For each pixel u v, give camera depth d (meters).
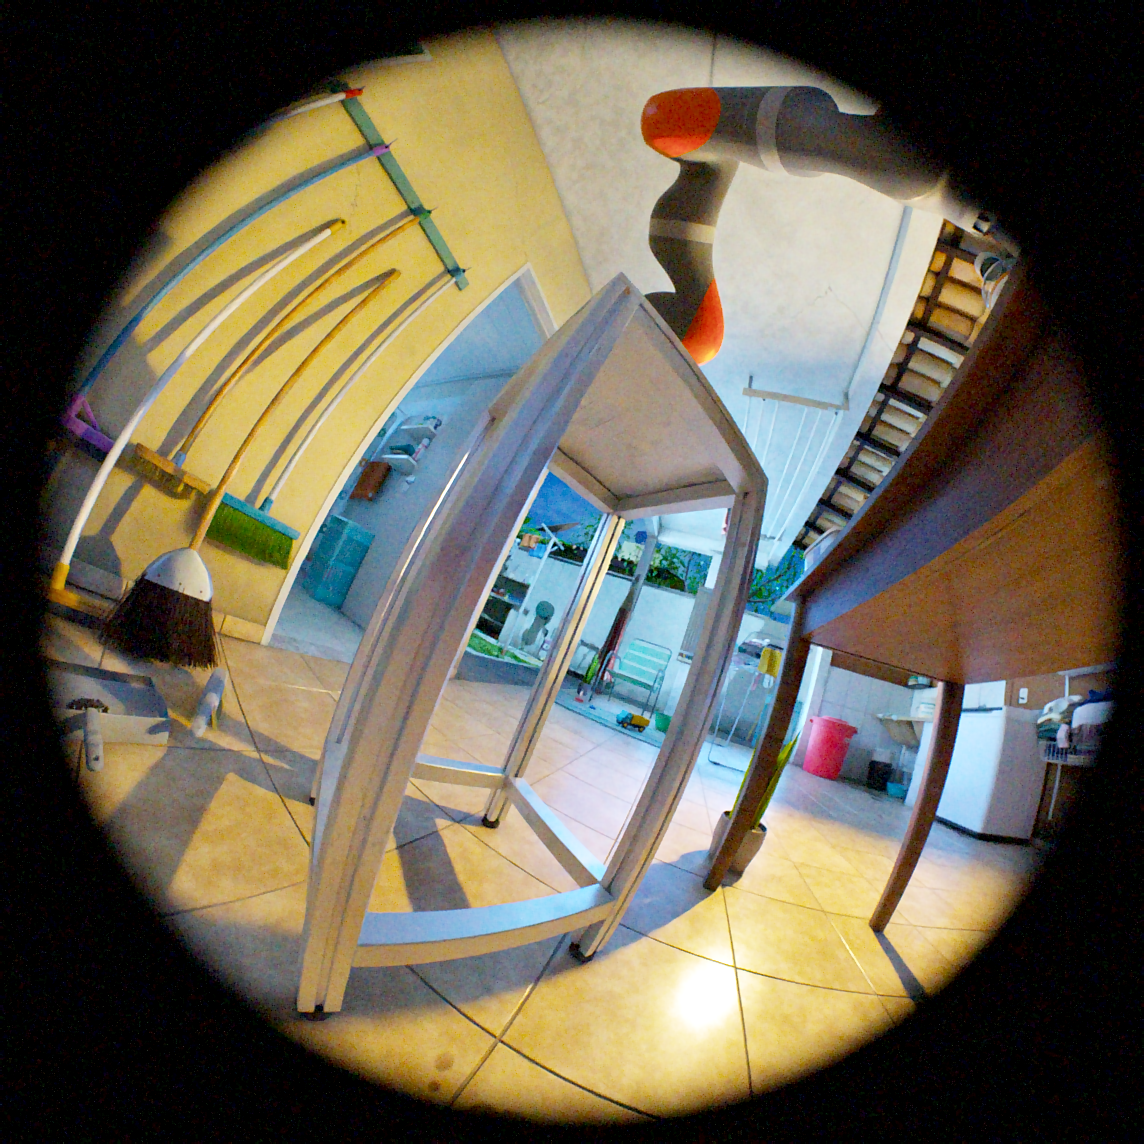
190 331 0.338
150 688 0.264
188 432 0.428
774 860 0.673
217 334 0.402
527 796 0.510
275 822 0.265
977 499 0.162
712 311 0.505
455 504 0.203
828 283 1.104
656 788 0.352
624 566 7.296
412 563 0.466
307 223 0.442
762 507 0.453
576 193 1.154
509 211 0.998
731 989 0.224
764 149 0.194
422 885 0.313
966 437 0.175
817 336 1.426
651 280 1.582
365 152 0.408
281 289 0.489
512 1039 0.129
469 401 2.191
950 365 1.081
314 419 0.740
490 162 0.776
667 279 1.536
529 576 6.784
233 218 0.277
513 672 2.954
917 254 0.646
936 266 0.712
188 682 0.361
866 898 0.443
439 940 0.159
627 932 0.341
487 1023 0.141
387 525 1.928
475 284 1.055
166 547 0.437
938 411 0.185
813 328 1.395
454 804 0.567
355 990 0.122
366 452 2.563
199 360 0.389
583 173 1.030
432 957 0.152
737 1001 0.201
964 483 0.181
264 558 0.659
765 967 0.264
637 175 0.978
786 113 0.132
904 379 1.380
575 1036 0.146
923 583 0.263
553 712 1.946
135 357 0.246
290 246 0.443
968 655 0.332
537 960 0.250
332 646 1.107
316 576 1.729
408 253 0.754
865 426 1.909
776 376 1.850
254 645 0.693
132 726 0.173
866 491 2.291
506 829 0.555
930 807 0.384
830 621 0.488
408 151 0.518
